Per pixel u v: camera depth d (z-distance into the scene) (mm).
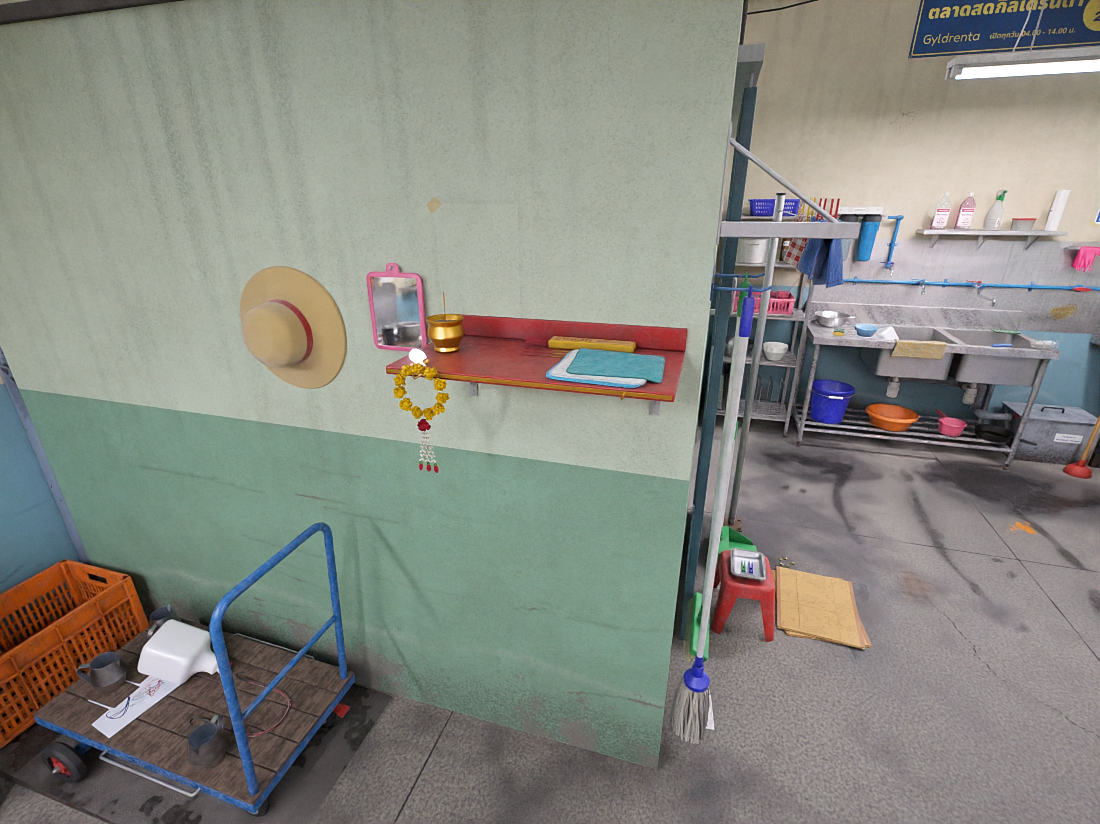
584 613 1603
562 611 1626
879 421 3907
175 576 2173
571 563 1546
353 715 1947
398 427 1547
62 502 2228
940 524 3054
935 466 3699
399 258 1345
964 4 3268
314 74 1234
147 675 1828
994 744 1838
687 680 1715
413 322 1379
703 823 1611
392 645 1928
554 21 1053
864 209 3802
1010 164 3484
